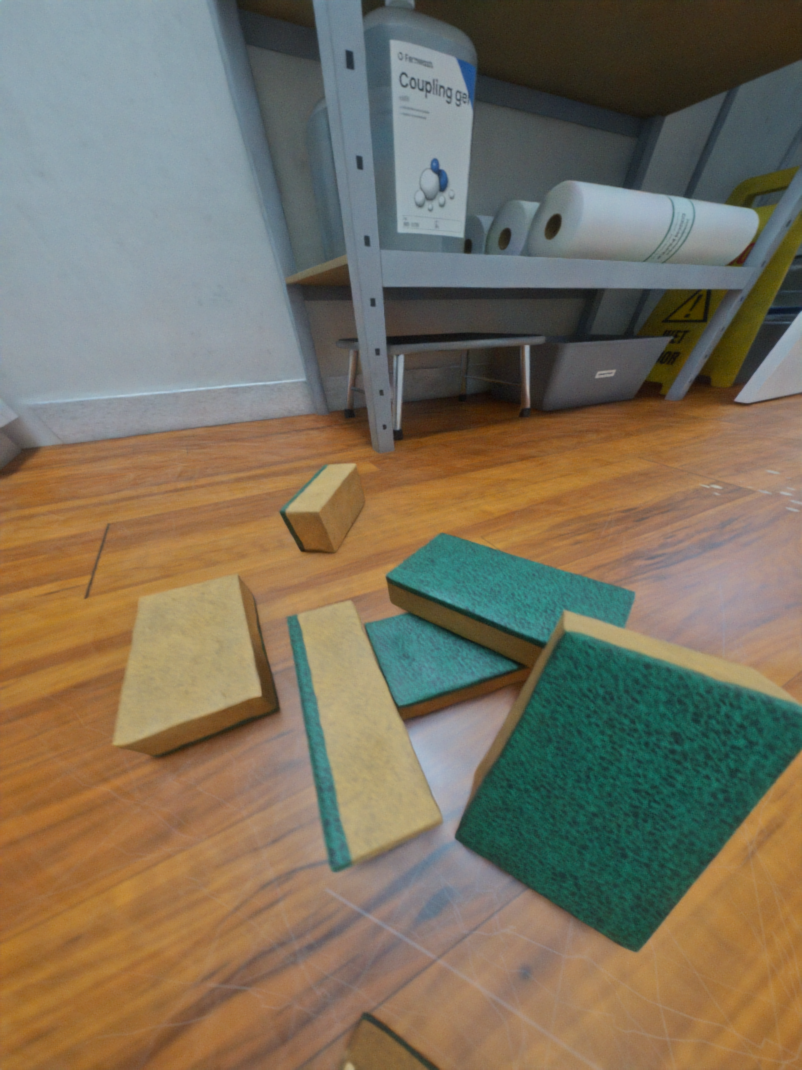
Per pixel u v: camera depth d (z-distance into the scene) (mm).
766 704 109
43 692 251
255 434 806
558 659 135
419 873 165
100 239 596
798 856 167
